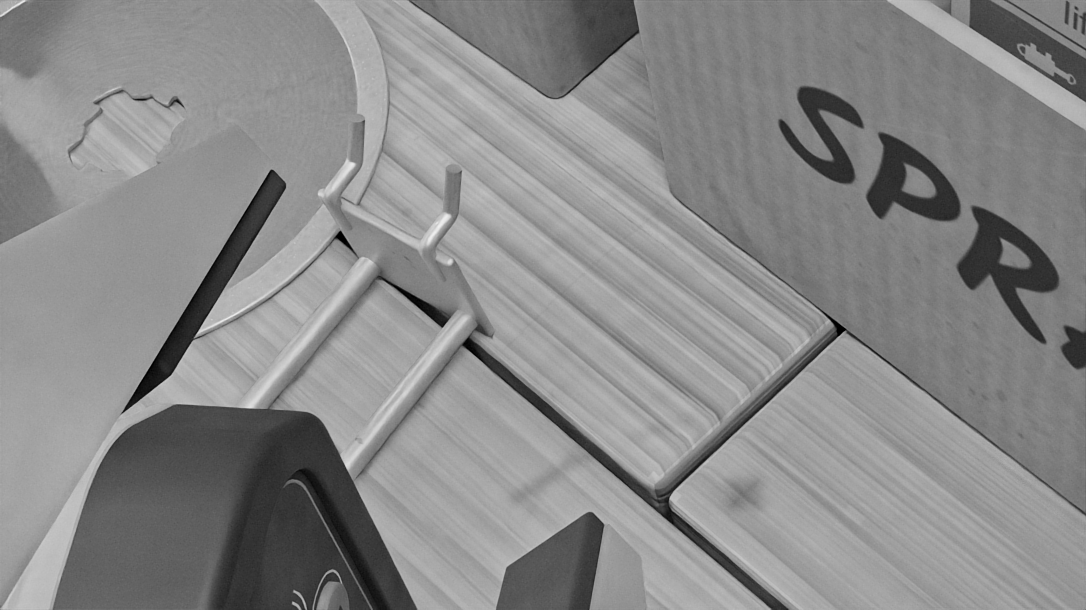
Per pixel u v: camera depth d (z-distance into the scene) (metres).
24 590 0.261
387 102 0.476
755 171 0.407
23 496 0.107
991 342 0.376
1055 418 0.377
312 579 0.295
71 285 0.124
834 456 0.411
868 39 0.337
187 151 0.147
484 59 0.481
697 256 0.442
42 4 0.511
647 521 0.409
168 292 0.132
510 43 0.465
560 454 0.421
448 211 0.410
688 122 0.417
